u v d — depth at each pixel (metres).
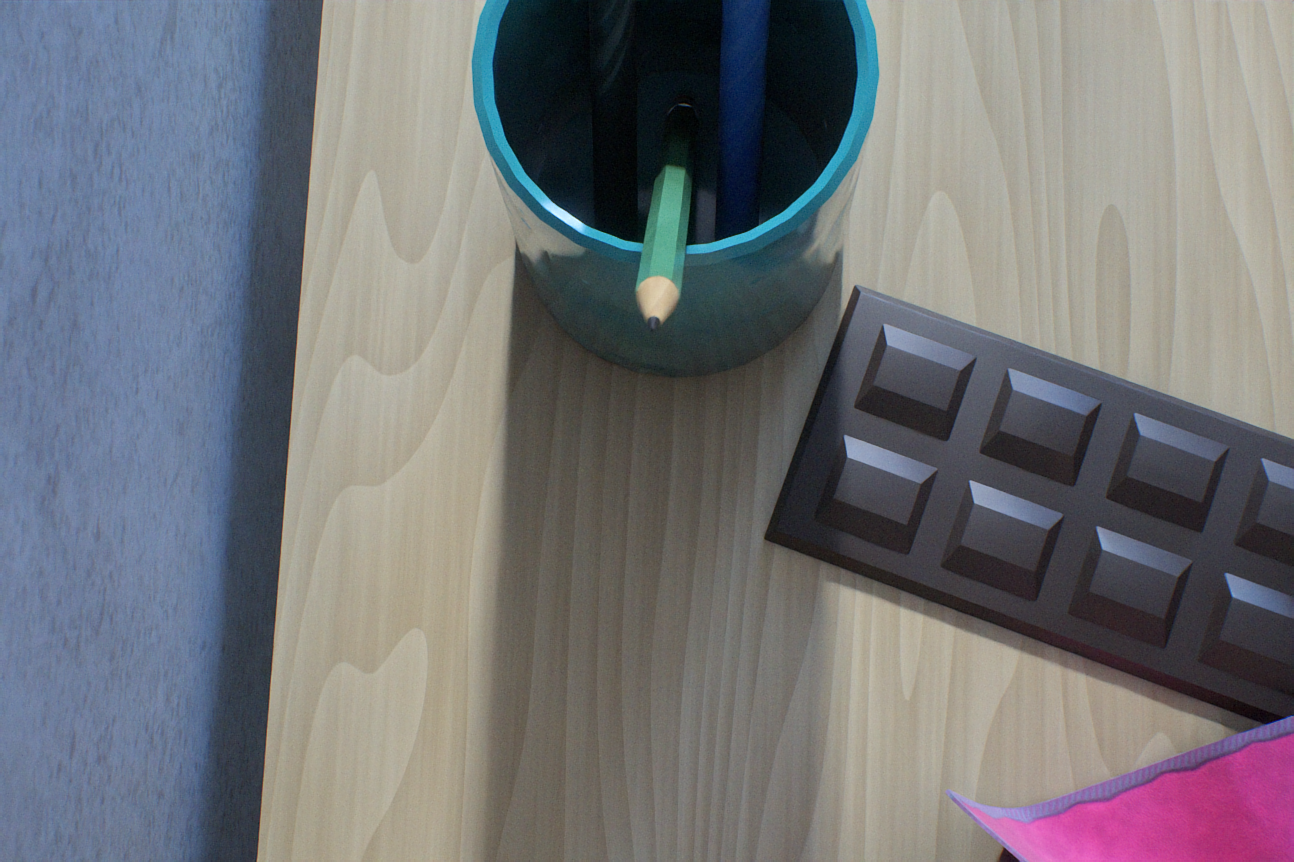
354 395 0.482
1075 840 0.455
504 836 0.462
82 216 0.370
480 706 0.467
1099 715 0.462
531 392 0.480
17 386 0.339
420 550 0.474
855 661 0.466
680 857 0.459
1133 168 0.485
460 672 0.469
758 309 0.429
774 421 0.477
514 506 0.475
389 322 0.485
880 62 0.492
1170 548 0.464
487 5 0.392
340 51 0.498
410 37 0.498
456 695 0.468
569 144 0.486
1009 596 0.464
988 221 0.484
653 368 0.470
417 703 0.468
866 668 0.466
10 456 0.337
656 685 0.467
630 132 0.428
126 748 0.411
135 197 0.403
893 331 0.475
